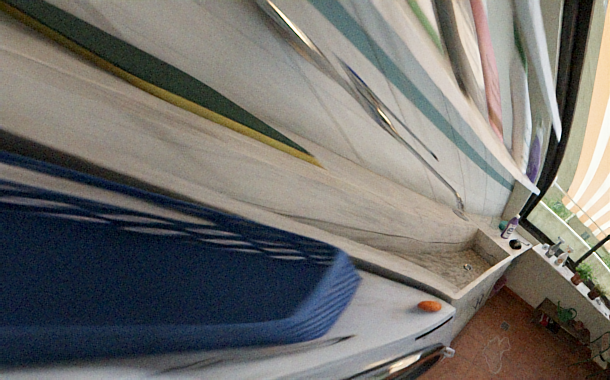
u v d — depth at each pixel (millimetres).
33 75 407
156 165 450
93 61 443
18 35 427
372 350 370
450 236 734
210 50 491
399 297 427
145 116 430
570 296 1927
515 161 759
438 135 650
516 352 1563
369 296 403
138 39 476
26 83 405
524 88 676
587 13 797
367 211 547
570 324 1970
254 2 491
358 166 590
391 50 569
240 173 469
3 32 423
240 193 482
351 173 560
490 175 831
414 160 637
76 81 422
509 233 1044
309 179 491
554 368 1894
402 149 615
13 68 403
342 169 552
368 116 571
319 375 356
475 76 565
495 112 642
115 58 442
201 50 489
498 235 1019
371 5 547
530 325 1969
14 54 413
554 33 775
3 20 431
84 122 423
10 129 367
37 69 412
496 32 724
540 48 618
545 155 922
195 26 482
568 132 902
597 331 2371
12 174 360
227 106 480
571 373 2092
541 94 824
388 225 582
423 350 520
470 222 824
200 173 461
